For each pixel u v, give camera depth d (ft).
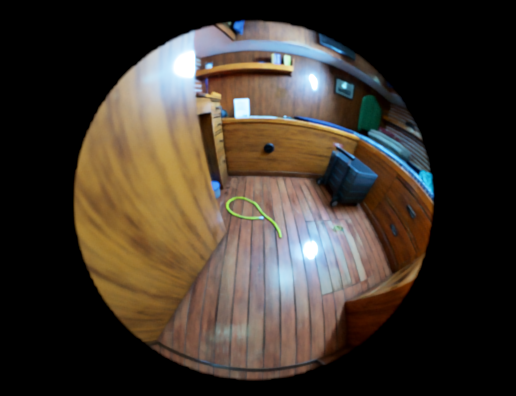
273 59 2.032
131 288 0.499
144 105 0.401
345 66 1.516
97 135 0.183
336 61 1.478
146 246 0.732
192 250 1.406
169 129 0.694
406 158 1.815
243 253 2.015
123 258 0.490
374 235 2.011
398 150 1.847
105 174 0.327
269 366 0.489
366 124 3.219
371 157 2.202
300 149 3.174
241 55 2.133
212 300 1.361
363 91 2.230
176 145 0.824
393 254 1.287
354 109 3.066
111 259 0.375
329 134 2.715
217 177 3.071
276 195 3.176
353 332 0.557
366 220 2.401
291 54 1.961
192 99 0.739
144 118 0.456
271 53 2.034
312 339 0.782
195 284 1.525
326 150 3.088
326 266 1.723
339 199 2.707
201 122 2.047
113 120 0.248
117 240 0.454
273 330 1.013
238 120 2.657
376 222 2.088
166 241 0.965
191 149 1.000
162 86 0.427
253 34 1.080
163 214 0.891
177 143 0.826
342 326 0.800
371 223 2.279
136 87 0.259
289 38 1.095
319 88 2.862
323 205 2.883
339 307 1.096
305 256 1.923
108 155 0.313
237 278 1.672
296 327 1.010
